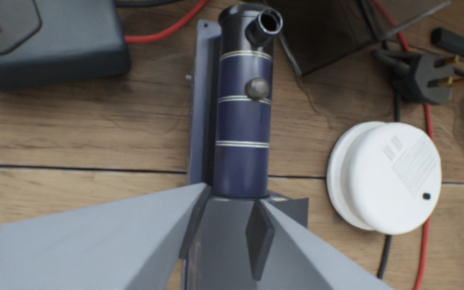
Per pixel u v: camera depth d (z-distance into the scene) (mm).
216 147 139
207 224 108
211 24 158
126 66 160
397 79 239
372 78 247
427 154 217
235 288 107
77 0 125
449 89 236
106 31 129
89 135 168
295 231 52
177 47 186
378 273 247
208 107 157
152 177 181
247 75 129
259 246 60
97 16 127
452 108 284
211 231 108
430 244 273
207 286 108
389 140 204
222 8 198
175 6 186
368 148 199
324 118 228
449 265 282
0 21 113
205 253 108
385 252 248
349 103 237
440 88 232
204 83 157
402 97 259
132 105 176
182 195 56
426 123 269
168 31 170
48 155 160
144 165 179
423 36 270
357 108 240
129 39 157
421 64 224
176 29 174
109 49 131
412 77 224
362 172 196
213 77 156
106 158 171
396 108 253
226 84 133
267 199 130
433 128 274
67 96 164
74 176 165
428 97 227
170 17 185
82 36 125
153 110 181
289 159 217
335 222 232
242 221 108
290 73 217
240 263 108
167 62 184
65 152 163
